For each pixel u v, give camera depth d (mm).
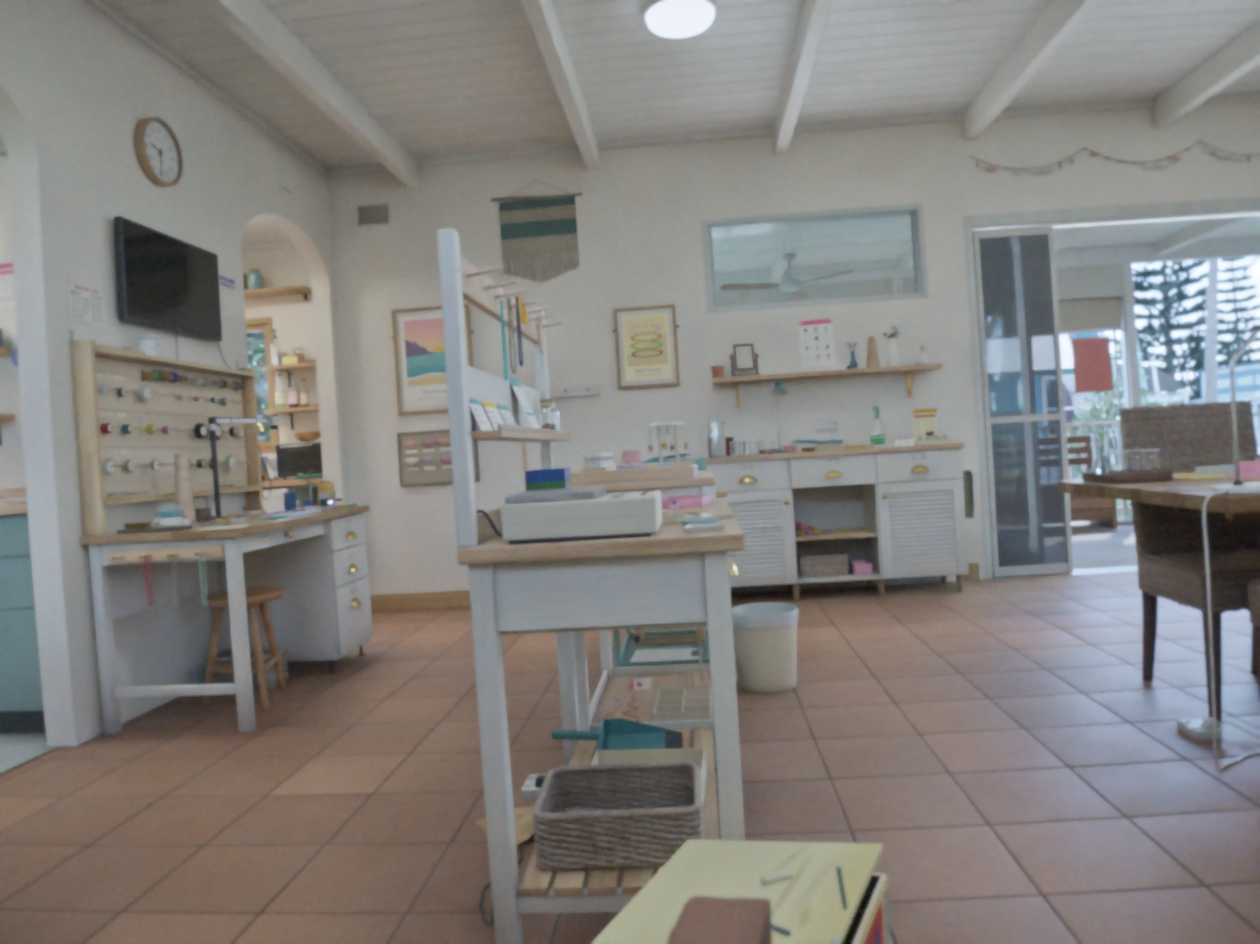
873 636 4039
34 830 2295
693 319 5467
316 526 3843
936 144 5337
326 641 3942
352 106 4493
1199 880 1689
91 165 3317
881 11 3962
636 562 1496
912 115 5311
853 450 4960
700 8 3743
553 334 5535
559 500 1509
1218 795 2064
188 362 3744
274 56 3674
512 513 1502
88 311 3259
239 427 4247
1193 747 2383
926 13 4000
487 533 1652
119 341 3442
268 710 3399
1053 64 4637
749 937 849
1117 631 3790
